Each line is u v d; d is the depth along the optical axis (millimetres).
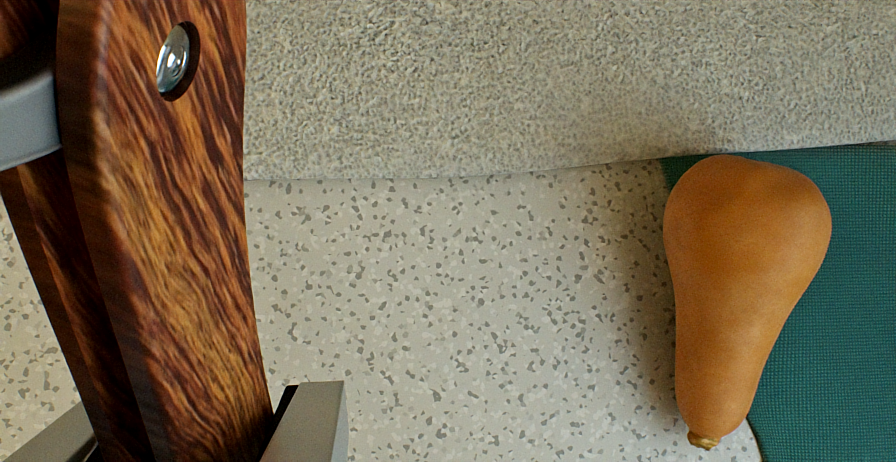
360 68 427
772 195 386
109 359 97
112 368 98
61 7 66
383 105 427
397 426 419
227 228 95
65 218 82
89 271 88
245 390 113
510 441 427
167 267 85
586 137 440
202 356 98
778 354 449
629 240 444
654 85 448
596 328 438
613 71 446
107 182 72
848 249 458
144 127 74
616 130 443
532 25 442
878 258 461
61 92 68
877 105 465
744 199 386
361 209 426
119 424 103
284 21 424
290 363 415
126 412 104
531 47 441
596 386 435
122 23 67
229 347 104
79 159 71
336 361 418
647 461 436
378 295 423
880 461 451
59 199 80
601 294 440
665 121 446
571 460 430
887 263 461
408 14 434
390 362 422
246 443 119
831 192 460
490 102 435
